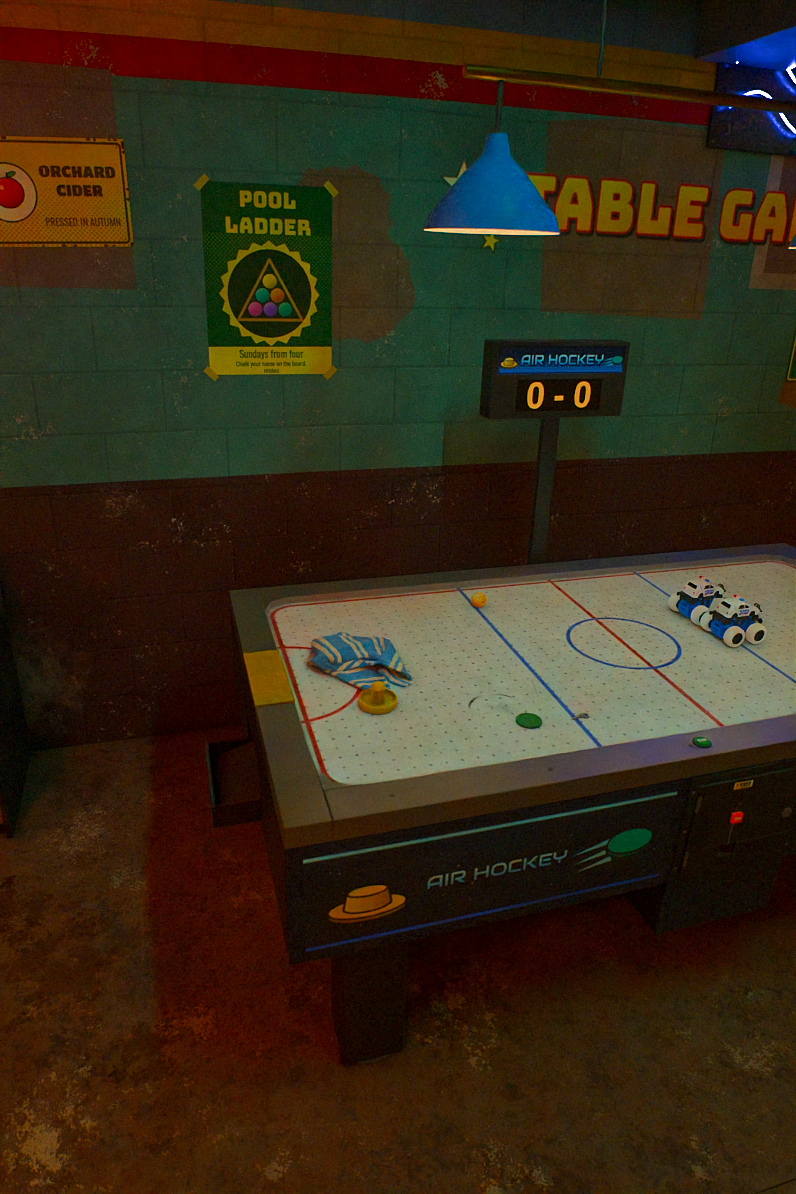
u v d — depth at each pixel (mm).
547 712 1889
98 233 2364
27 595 2741
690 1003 2031
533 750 1742
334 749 1726
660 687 2013
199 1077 1813
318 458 2843
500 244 2720
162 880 2389
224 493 2796
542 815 1627
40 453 2569
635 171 2748
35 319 2410
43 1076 1798
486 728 1819
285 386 2708
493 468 3055
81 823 2614
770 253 3021
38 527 2661
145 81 2244
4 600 2725
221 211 2436
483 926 2258
